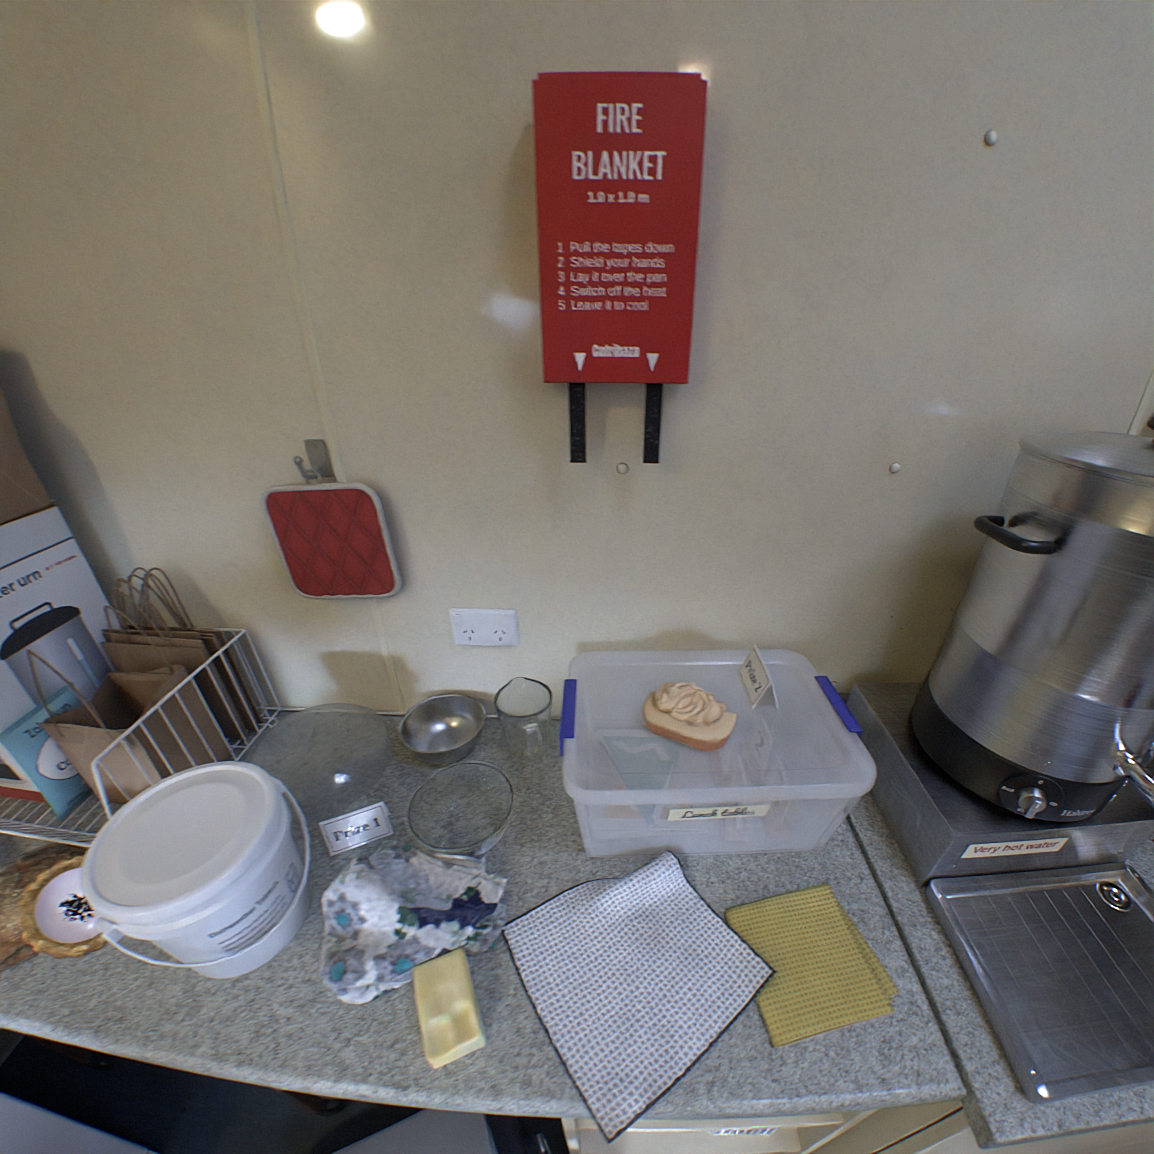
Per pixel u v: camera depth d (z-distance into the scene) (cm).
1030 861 58.2
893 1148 52.2
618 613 79.7
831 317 57.3
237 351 60.0
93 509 71.5
